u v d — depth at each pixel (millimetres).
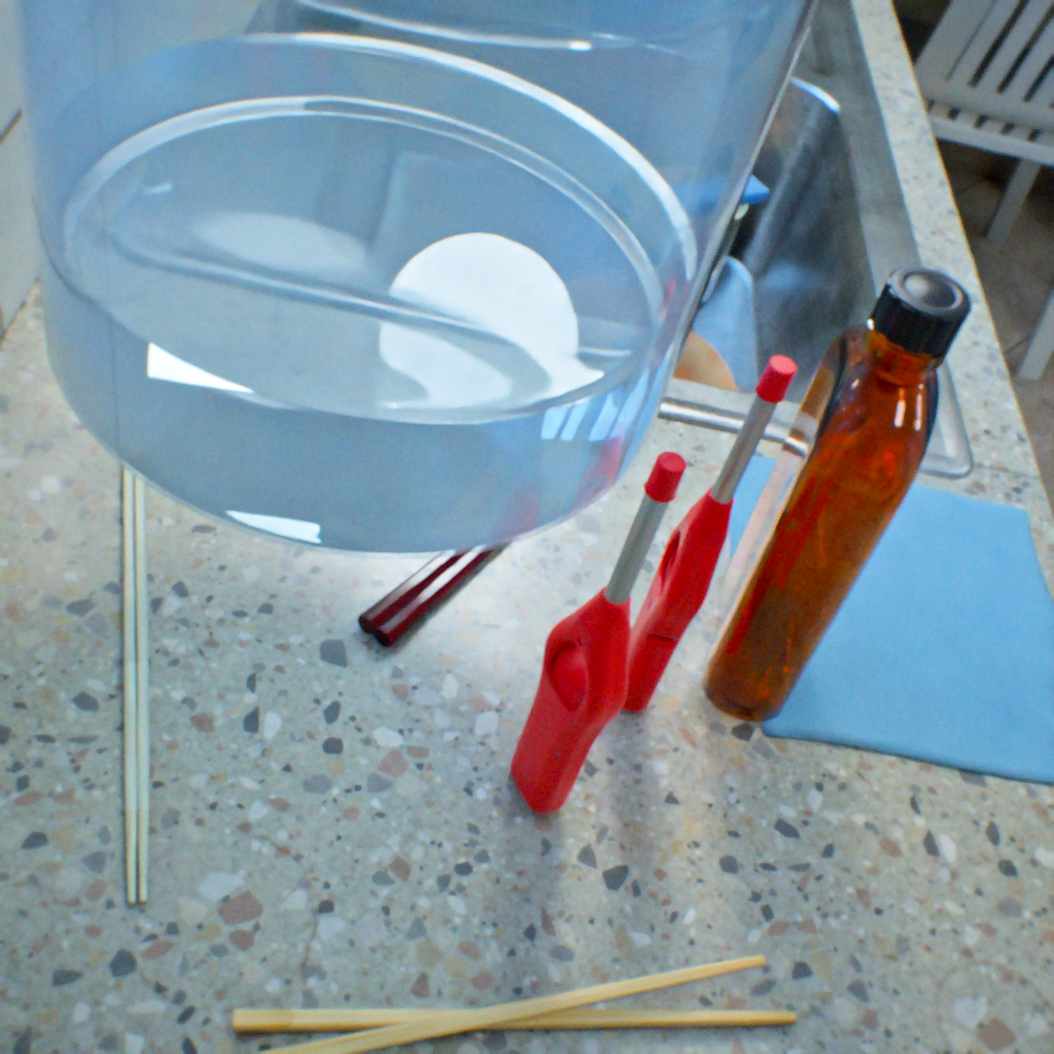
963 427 739
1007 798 559
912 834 535
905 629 617
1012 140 2146
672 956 473
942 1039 473
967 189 2921
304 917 454
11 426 587
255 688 516
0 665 498
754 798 531
